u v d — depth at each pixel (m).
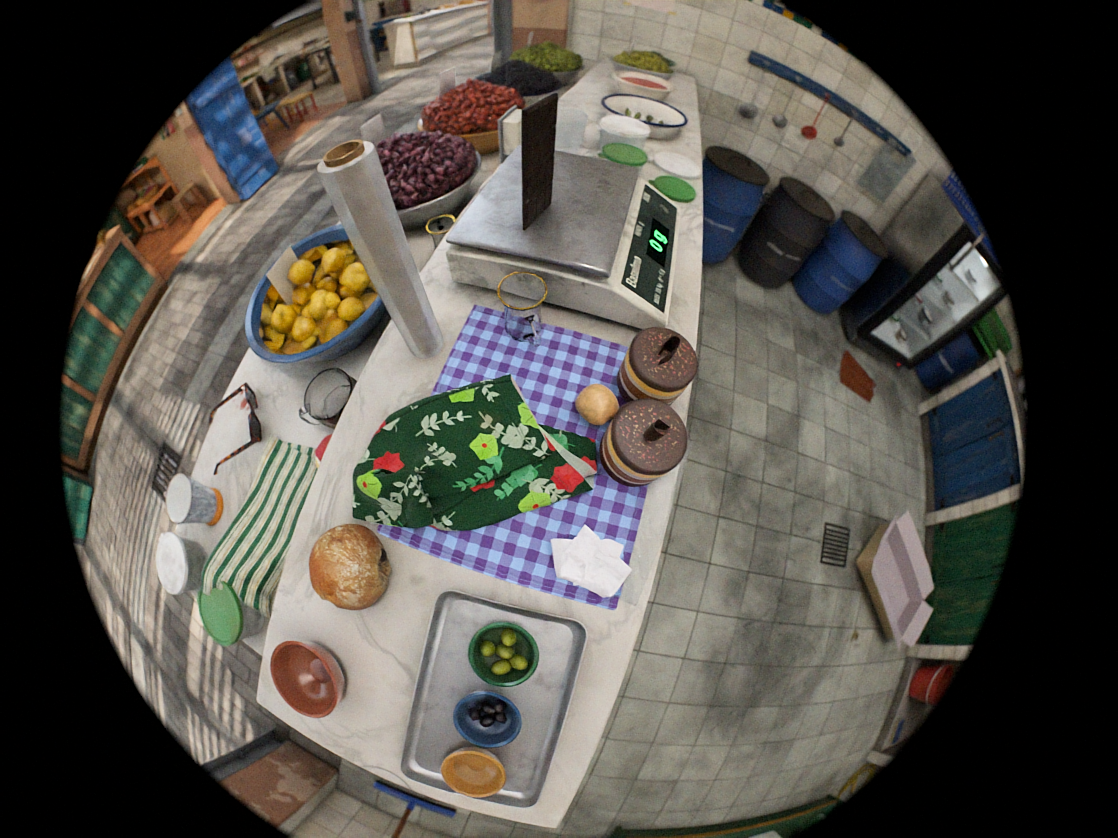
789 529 1.300
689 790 0.887
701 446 1.422
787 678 1.063
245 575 0.410
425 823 0.801
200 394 1.445
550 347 0.473
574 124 0.725
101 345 1.179
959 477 1.065
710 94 1.123
